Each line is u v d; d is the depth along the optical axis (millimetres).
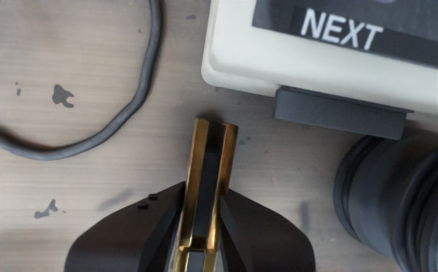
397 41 66
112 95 139
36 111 135
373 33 65
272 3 60
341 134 163
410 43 67
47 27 129
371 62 69
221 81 111
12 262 145
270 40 65
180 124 147
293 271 69
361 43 66
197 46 142
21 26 128
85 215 147
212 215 116
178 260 117
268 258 68
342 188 163
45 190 142
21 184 139
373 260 182
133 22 135
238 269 101
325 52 67
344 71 71
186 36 140
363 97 90
